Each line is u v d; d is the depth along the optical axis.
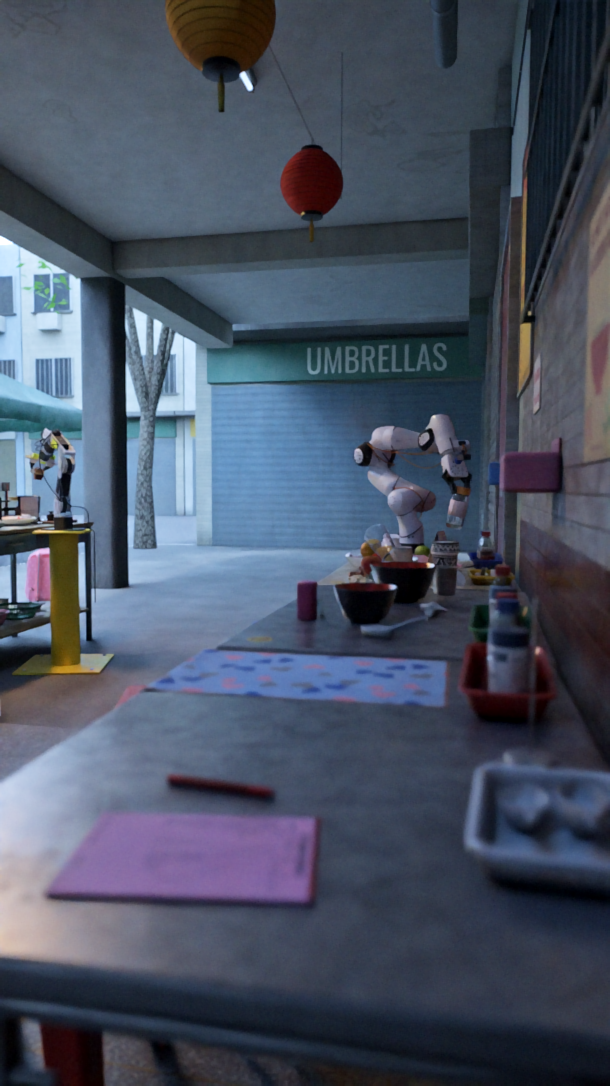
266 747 0.864
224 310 10.279
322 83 4.495
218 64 2.167
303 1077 1.327
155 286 8.434
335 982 0.454
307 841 0.626
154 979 0.459
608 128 1.105
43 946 0.488
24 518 4.663
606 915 0.526
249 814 0.686
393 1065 0.473
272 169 5.714
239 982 0.453
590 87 1.001
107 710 3.501
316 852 0.607
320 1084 1.312
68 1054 1.100
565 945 0.491
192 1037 0.498
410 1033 0.429
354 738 0.897
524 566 2.589
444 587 2.083
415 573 1.907
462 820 0.676
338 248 6.963
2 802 0.710
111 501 7.574
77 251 6.761
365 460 3.624
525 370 2.644
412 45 4.106
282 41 4.073
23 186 5.935
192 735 0.905
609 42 0.868
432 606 1.743
